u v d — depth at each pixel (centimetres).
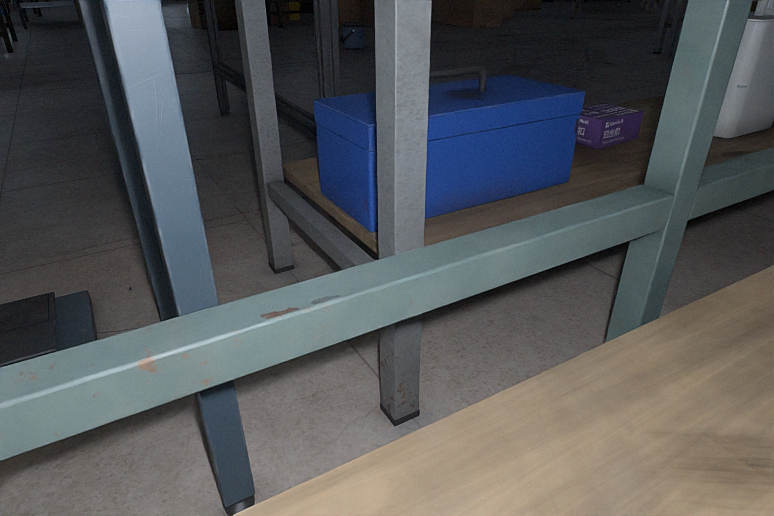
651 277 60.3
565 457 37.9
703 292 100.9
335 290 39.4
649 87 272.9
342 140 75.6
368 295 39.5
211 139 196.7
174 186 41.0
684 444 38.9
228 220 132.5
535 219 50.1
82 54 408.3
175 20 687.7
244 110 237.1
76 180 159.3
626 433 39.8
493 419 41.2
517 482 36.1
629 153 106.0
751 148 108.2
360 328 40.6
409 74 50.4
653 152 56.2
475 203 82.9
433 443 39.2
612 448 38.6
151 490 63.6
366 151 69.8
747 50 106.0
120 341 34.2
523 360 84.0
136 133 38.1
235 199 144.6
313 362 84.1
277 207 102.5
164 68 37.2
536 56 372.5
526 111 80.1
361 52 400.0
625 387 44.2
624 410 41.9
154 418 73.9
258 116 93.2
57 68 349.1
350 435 70.8
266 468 66.3
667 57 359.2
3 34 415.5
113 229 128.5
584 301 98.6
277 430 71.7
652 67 327.0
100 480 64.9
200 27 579.6
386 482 36.3
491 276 45.8
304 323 37.6
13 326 84.0
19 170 168.0
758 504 34.4
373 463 37.7
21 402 29.8
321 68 115.3
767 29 103.7
